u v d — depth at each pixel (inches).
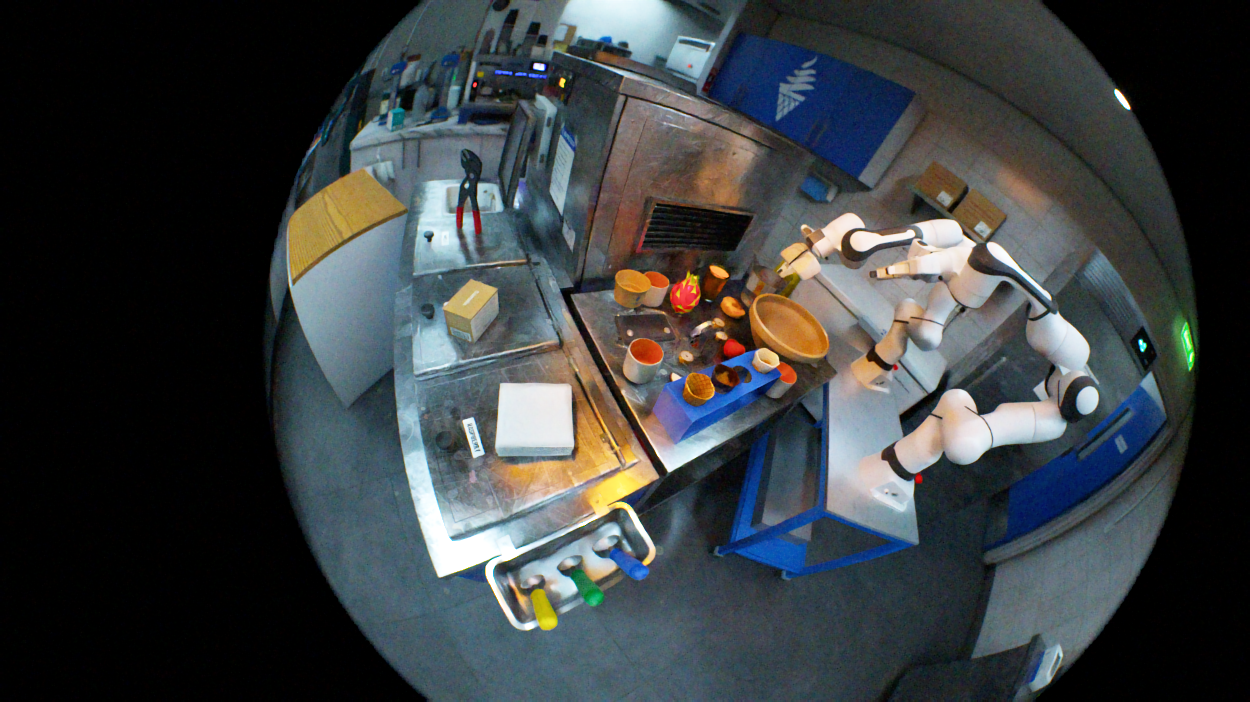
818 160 92.67
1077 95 22.00
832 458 35.07
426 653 16.46
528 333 24.00
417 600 22.35
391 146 35.94
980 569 72.28
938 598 59.86
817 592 52.19
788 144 34.06
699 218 35.10
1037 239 55.54
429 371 17.58
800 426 65.13
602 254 31.45
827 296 74.71
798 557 48.02
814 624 46.99
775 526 36.75
